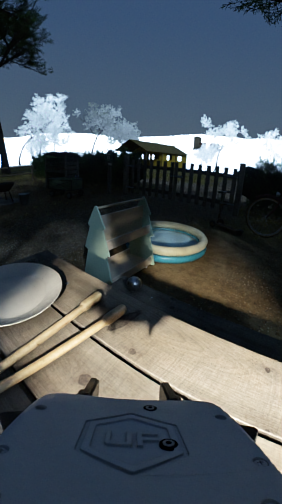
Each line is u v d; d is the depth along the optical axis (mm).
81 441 52
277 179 3862
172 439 55
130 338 350
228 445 50
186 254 2108
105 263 1575
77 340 319
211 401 234
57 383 253
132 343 339
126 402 88
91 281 517
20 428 53
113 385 260
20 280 487
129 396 245
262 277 1901
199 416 74
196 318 802
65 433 55
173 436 58
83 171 7677
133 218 1874
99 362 297
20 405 211
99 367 288
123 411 77
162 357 312
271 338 671
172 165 4798
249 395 235
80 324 375
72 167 6261
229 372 277
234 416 208
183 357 311
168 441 54
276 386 241
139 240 2085
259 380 256
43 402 77
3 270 502
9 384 225
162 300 913
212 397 240
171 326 381
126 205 4636
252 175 4325
